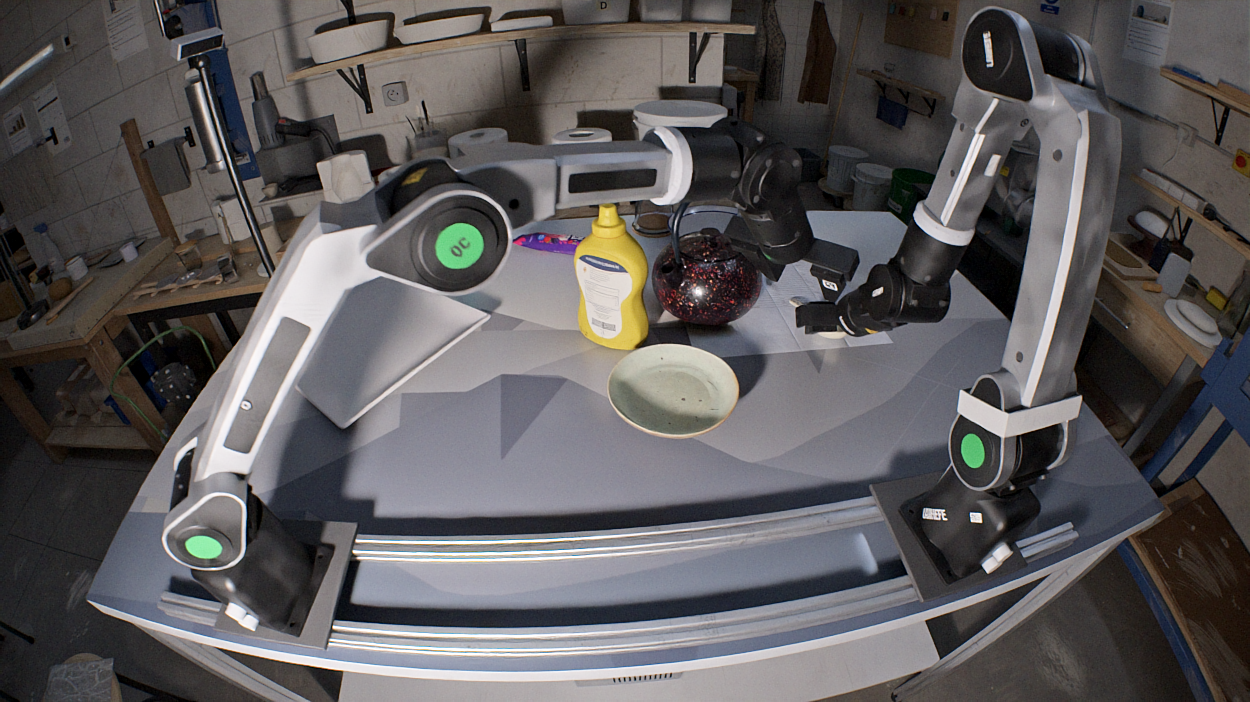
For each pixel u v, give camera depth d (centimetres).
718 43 136.8
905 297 41.7
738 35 330.8
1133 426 129.9
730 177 34.7
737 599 38.2
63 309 106.3
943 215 35.3
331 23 118.1
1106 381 149.3
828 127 380.3
